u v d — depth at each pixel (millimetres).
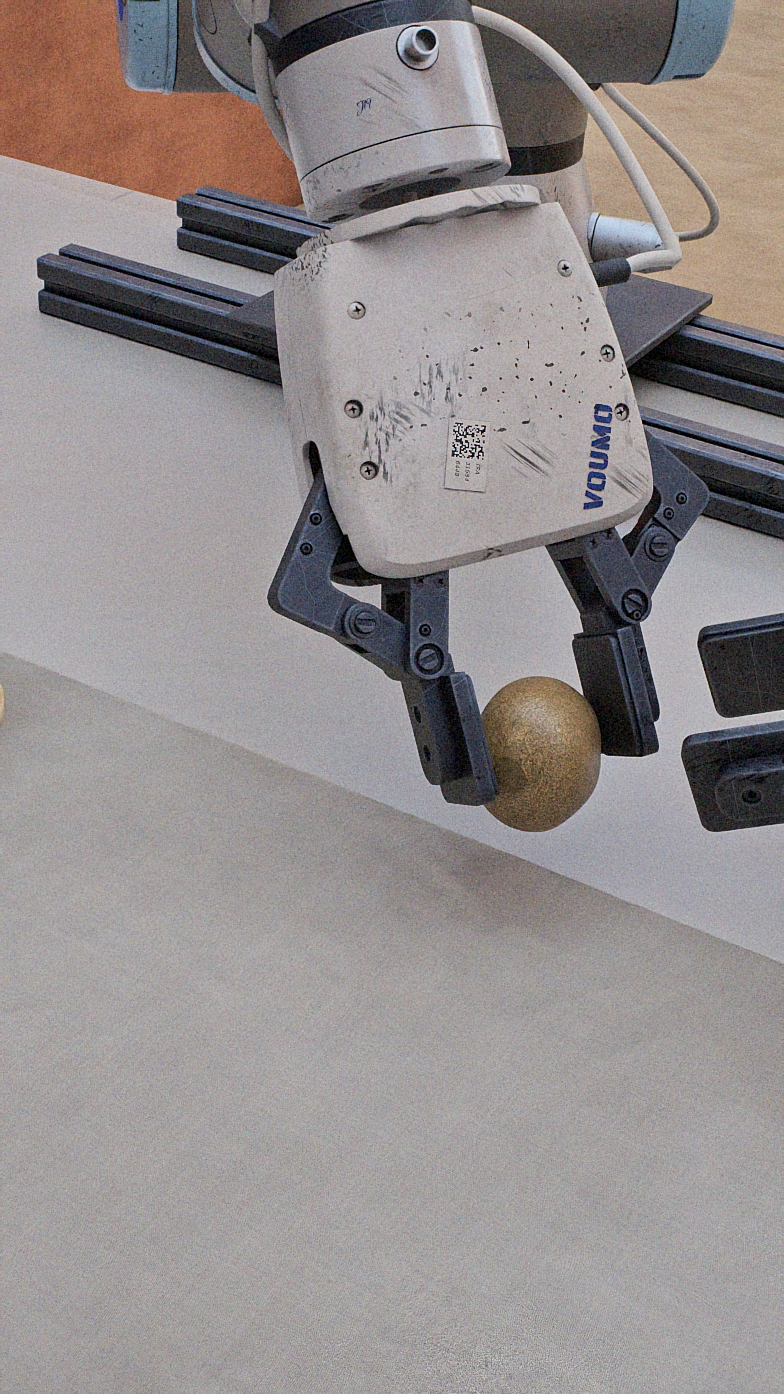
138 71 831
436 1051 563
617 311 962
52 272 993
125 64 842
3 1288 483
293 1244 500
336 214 581
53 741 683
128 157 3203
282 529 827
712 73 4721
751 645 588
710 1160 533
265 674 730
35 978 579
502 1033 571
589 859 645
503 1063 560
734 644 589
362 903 618
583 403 569
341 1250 499
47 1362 465
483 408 557
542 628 770
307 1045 562
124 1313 478
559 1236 507
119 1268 490
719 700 602
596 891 630
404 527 553
